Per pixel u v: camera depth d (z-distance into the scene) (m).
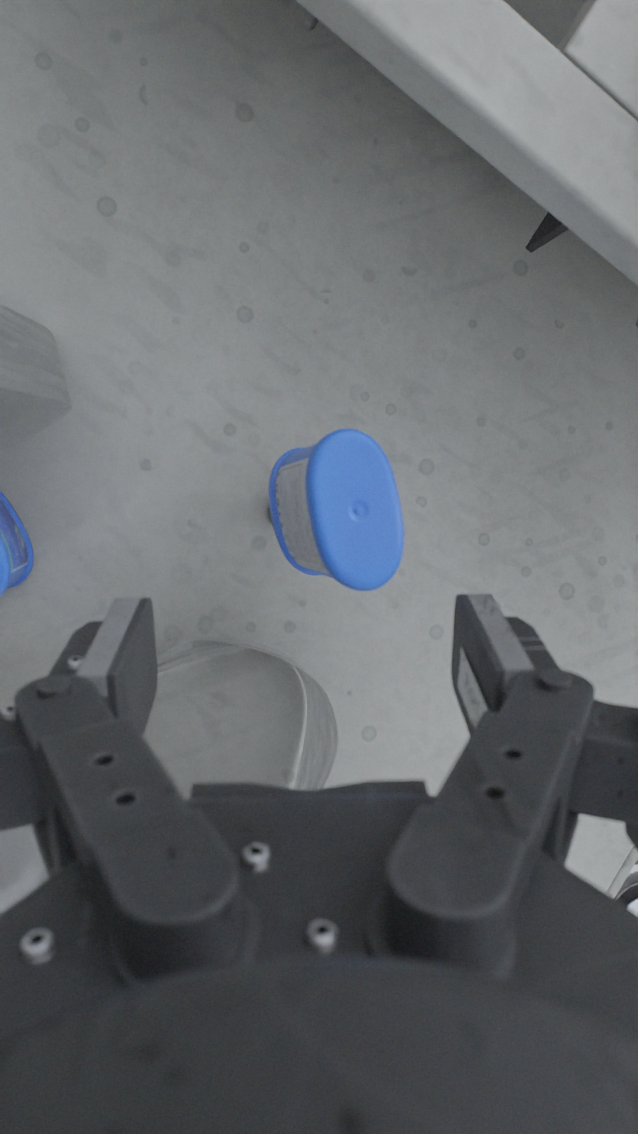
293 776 0.317
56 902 0.091
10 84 0.278
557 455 0.331
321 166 0.302
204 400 0.299
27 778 0.129
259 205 0.299
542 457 0.330
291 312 0.304
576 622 0.338
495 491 0.326
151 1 0.286
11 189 0.281
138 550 0.298
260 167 0.298
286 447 0.307
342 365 0.309
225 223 0.297
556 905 0.090
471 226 0.316
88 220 0.287
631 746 0.127
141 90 0.287
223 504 0.304
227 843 0.099
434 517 0.322
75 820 0.094
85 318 0.289
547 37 0.278
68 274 0.286
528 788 0.100
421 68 0.182
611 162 0.192
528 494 0.329
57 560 0.292
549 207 0.201
